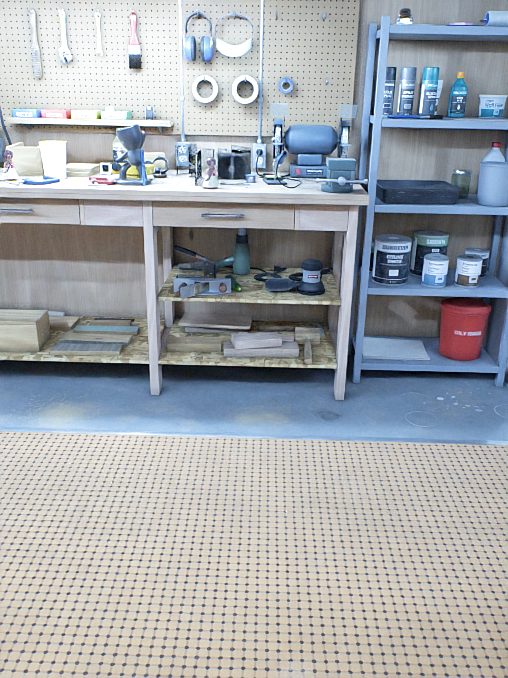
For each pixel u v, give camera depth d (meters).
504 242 3.144
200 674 1.534
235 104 2.952
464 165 3.052
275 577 1.839
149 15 2.828
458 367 3.018
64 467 2.340
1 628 1.651
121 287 3.308
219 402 2.850
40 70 2.900
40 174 2.789
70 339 3.002
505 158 3.006
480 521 2.094
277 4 2.801
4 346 2.892
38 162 2.771
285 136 2.871
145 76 2.918
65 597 1.754
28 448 2.456
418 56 2.887
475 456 2.461
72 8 2.825
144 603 1.739
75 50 2.885
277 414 2.757
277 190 2.551
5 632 1.639
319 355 2.930
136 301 3.334
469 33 2.510
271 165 3.072
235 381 3.053
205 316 3.227
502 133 2.997
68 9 2.826
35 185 2.556
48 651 1.588
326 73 2.896
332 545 1.972
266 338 2.901
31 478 2.272
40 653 1.582
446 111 2.968
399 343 3.225
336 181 2.394
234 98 2.943
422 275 2.946
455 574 1.864
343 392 2.876
